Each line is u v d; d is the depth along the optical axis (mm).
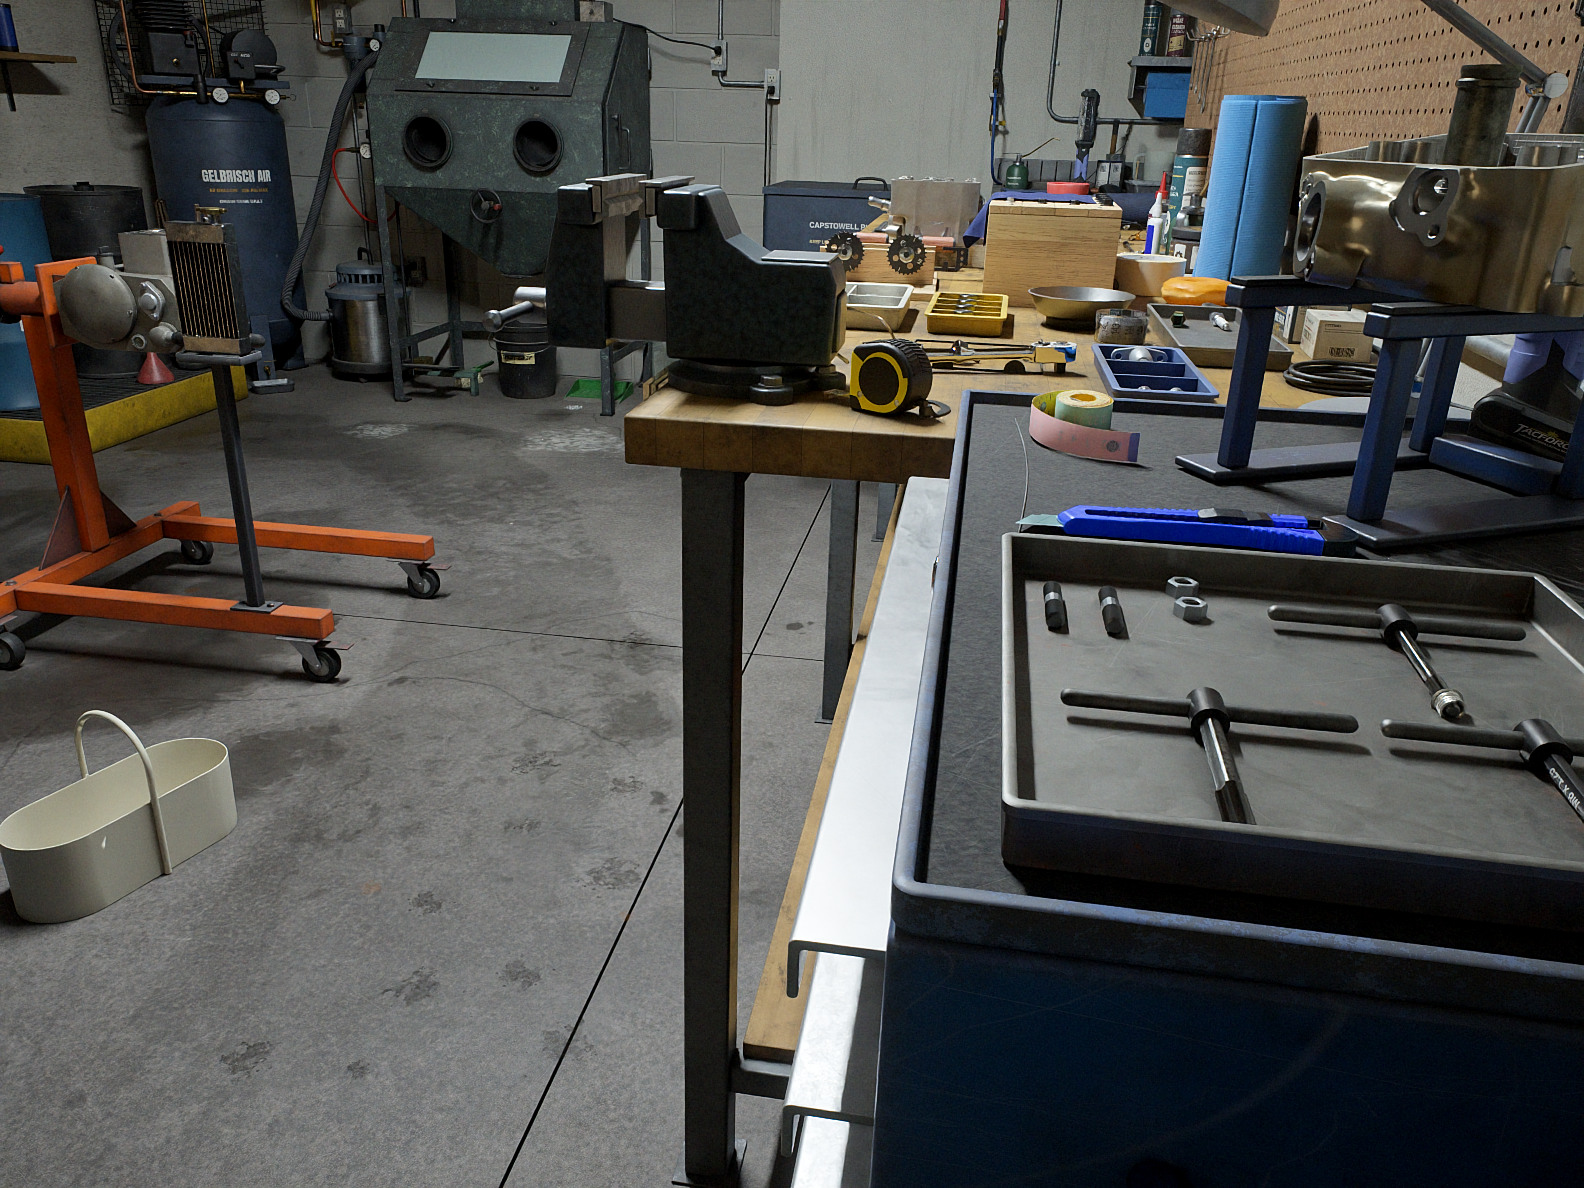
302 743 2278
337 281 5126
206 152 4686
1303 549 600
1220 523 619
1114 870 338
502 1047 1558
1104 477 727
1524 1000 298
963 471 737
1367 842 322
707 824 1199
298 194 5342
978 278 1956
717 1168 1365
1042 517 635
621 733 2348
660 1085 1505
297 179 5319
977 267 2089
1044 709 429
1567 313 567
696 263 1078
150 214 5154
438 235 5305
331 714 2389
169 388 4405
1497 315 608
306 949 1728
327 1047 1551
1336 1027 310
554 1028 1593
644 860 1953
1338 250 632
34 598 2544
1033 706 431
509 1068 1525
